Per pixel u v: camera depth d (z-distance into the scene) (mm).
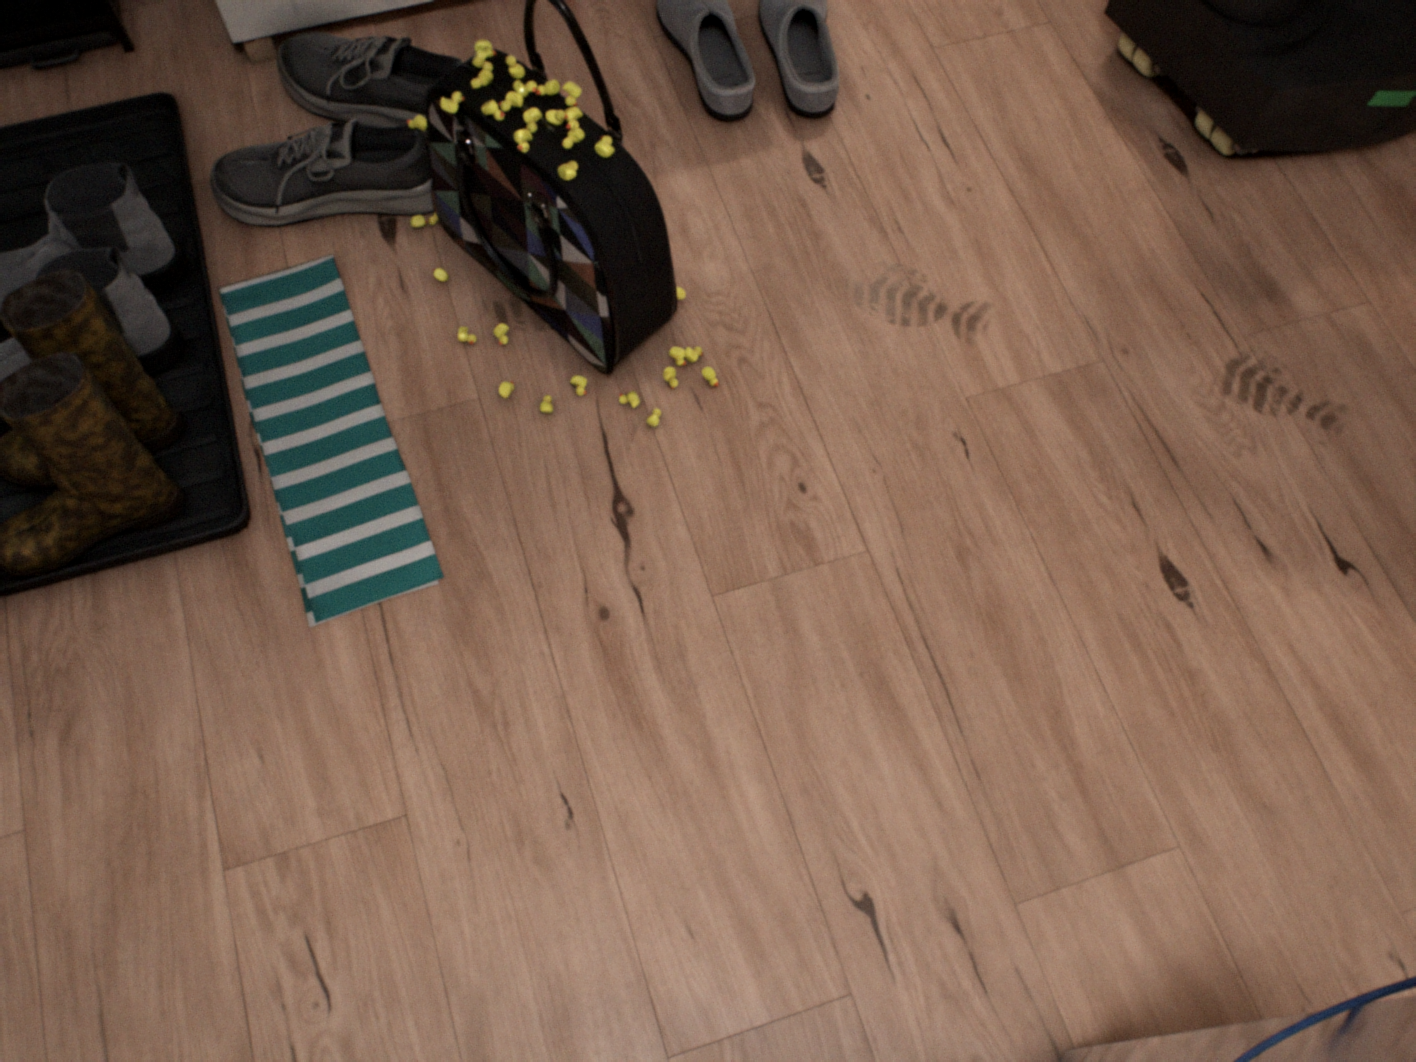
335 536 1412
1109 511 1453
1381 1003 652
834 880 1260
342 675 1343
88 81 1711
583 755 1311
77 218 1399
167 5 1778
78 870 1245
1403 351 1564
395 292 1565
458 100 1319
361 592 1382
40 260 1469
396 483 1443
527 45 1323
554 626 1374
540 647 1362
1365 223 1654
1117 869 1271
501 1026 1192
